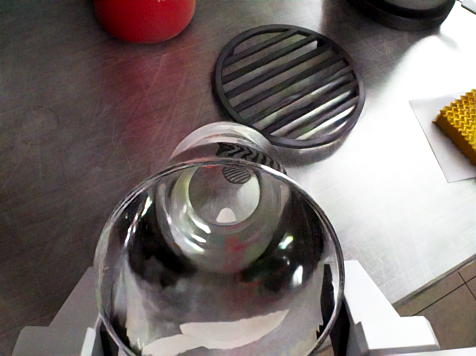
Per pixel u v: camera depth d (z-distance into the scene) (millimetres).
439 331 1436
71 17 706
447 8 776
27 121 628
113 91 661
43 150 614
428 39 768
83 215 586
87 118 640
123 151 626
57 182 599
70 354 114
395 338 118
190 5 680
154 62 687
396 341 118
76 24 701
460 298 1486
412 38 764
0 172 595
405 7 744
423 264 609
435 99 717
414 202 644
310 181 639
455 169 671
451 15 799
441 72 742
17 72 657
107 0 638
